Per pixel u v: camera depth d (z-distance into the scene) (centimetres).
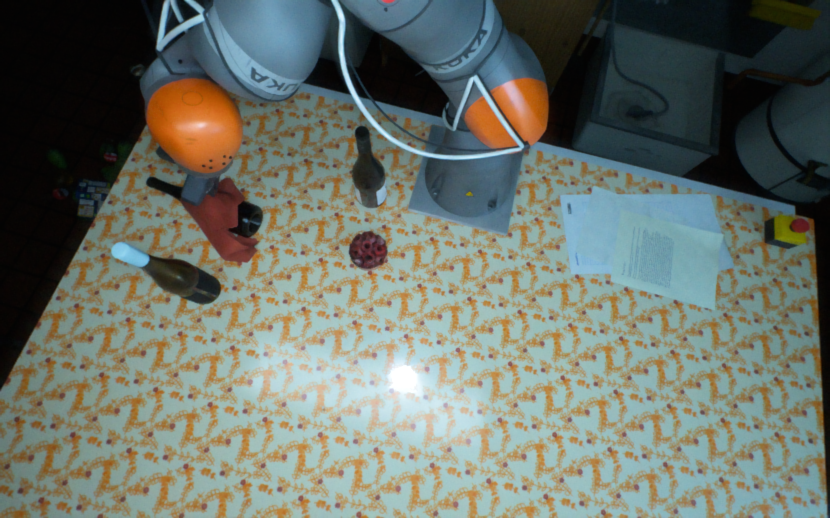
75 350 95.5
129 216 105.9
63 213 191.4
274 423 93.0
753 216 115.2
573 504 91.2
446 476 91.5
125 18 226.5
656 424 97.1
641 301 106.1
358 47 198.3
